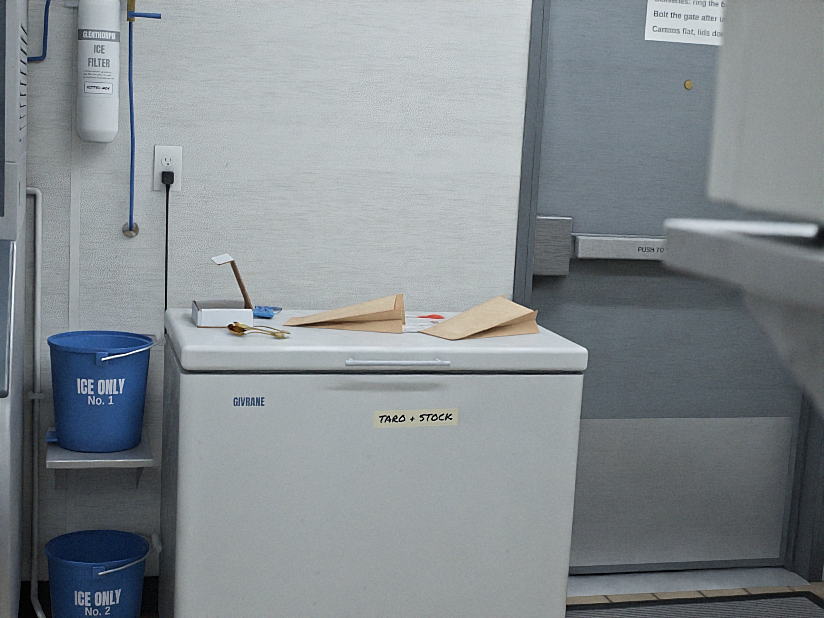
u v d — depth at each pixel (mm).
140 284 3383
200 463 2876
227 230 3419
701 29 3787
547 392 3062
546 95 3699
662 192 3838
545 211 3754
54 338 3233
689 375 3958
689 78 3802
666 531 4023
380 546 3017
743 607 3786
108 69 3158
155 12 3284
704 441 4006
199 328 3049
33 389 3326
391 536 3020
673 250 722
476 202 3581
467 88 3523
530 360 3034
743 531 4094
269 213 3440
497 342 3082
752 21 656
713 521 4060
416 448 3001
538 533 3115
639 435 3946
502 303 3276
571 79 3710
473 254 3603
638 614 3688
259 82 3379
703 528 4055
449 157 3541
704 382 3975
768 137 640
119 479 3451
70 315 3349
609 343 3873
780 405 4056
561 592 3157
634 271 3856
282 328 3112
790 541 4117
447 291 3601
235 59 3354
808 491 4044
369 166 3489
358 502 2985
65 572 3155
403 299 3239
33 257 3304
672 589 3913
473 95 3531
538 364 3040
